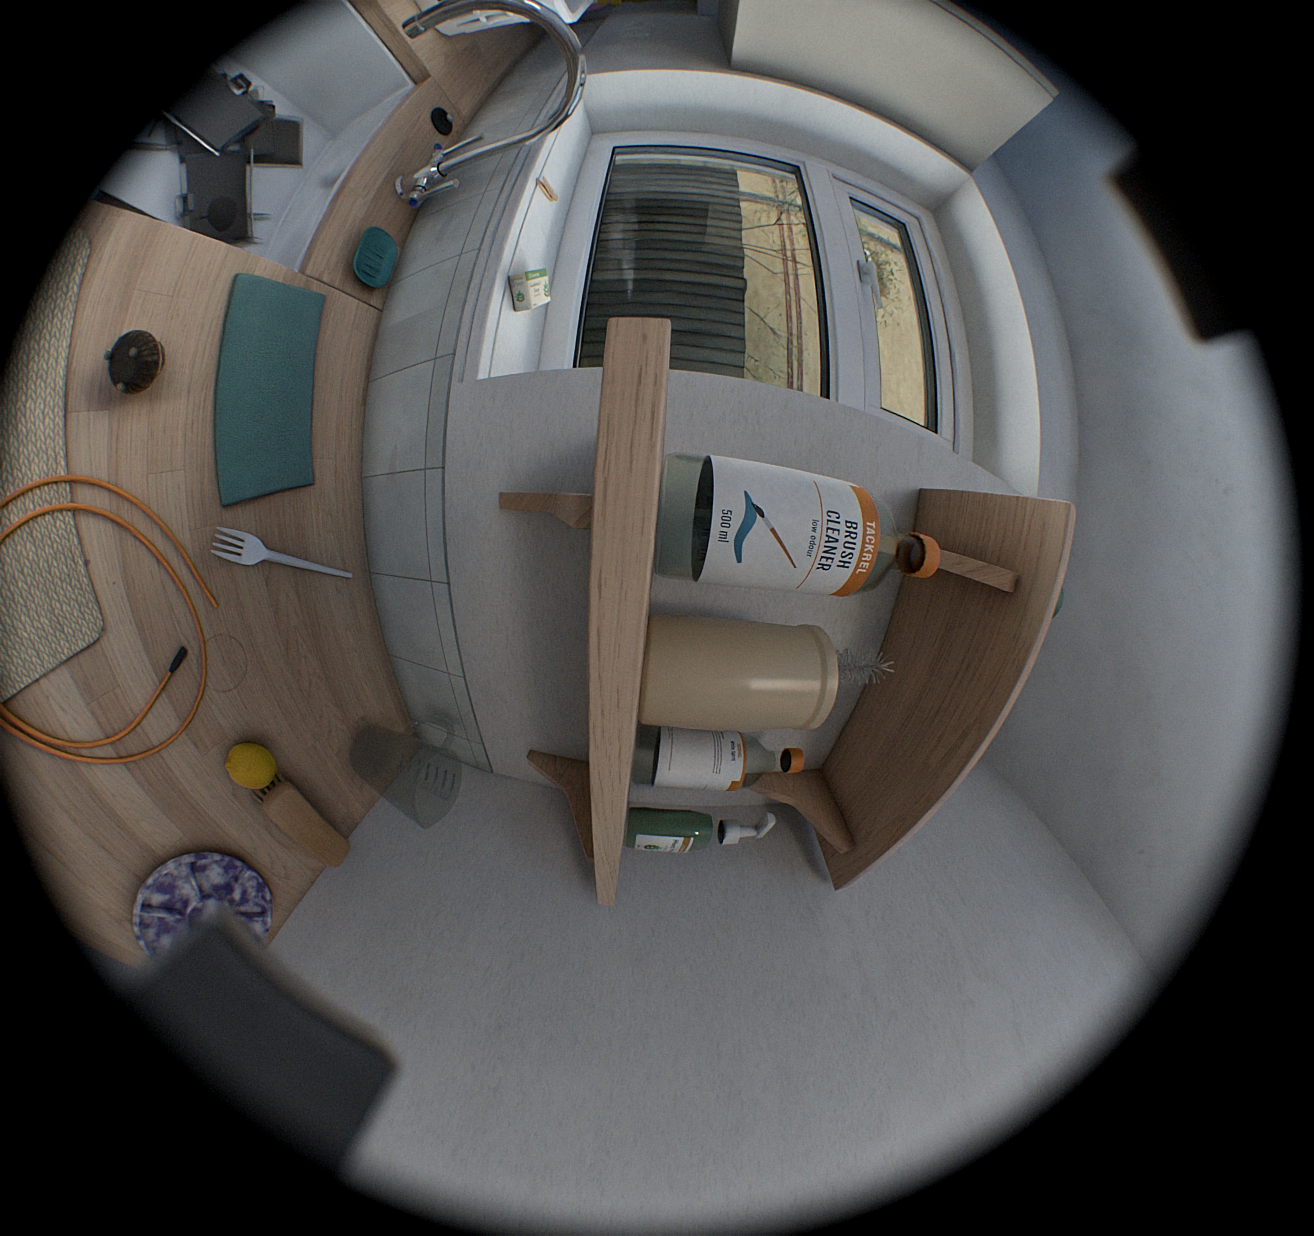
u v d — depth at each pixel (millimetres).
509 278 244
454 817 340
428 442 284
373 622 358
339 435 243
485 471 297
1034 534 98
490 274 221
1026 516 105
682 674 187
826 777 360
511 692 385
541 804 409
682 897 267
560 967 155
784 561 135
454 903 203
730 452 271
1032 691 270
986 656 145
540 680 372
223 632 109
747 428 262
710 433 268
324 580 260
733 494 129
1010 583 121
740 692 182
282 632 192
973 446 344
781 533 129
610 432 94
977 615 163
